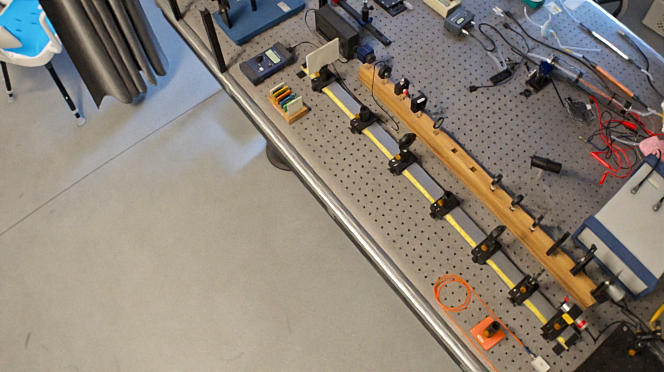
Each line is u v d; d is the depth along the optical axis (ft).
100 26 7.116
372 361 6.929
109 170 8.388
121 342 7.085
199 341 7.092
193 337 7.119
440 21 5.734
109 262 7.647
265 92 5.327
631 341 3.997
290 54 5.399
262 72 5.315
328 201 4.750
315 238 7.768
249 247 7.724
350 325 7.165
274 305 7.317
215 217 7.958
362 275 7.491
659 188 4.359
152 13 10.038
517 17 5.758
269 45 5.621
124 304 7.344
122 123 8.815
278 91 5.099
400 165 4.766
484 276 4.391
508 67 5.401
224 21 5.610
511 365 4.038
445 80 5.347
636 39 5.676
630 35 5.638
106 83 8.369
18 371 6.863
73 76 9.365
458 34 5.584
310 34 5.679
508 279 4.282
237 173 8.299
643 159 4.512
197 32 5.752
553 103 5.196
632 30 9.606
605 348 4.009
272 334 7.128
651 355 3.956
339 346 7.034
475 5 5.849
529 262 4.433
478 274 4.401
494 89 5.286
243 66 5.343
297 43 5.623
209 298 7.377
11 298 7.382
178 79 9.216
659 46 9.416
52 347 7.039
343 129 5.097
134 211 8.033
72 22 7.155
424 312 4.266
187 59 9.427
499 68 5.407
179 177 8.292
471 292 4.331
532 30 5.664
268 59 5.393
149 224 7.926
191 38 5.713
